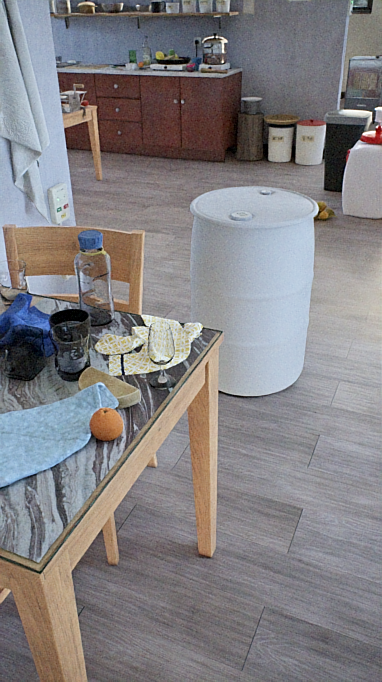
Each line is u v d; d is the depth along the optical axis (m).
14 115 2.157
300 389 2.368
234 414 2.233
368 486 1.896
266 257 1.996
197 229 2.101
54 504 0.874
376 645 1.432
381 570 1.619
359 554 1.666
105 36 5.973
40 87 2.367
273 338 2.165
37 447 0.971
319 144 5.401
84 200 4.638
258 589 1.573
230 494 1.874
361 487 1.892
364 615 1.502
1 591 1.247
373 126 7.057
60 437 0.989
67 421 1.032
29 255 1.670
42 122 2.235
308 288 2.182
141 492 1.888
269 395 2.336
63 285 2.791
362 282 3.239
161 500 1.856
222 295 2.094
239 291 2.063
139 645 1.442
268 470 1.967
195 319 2.285
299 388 2.374
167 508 1.827
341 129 4.468
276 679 1.365
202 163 5.613
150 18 5.705
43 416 1.041
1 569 0.841
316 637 1.453
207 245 2.060
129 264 1.618
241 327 2.135
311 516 1.790
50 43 2.372
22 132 2.183
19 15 2.084
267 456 2.026
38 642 0.891
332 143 4.550
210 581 1.596
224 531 1.745
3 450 0.961
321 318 2.886
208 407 1.361
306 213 2.037
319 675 1.371
